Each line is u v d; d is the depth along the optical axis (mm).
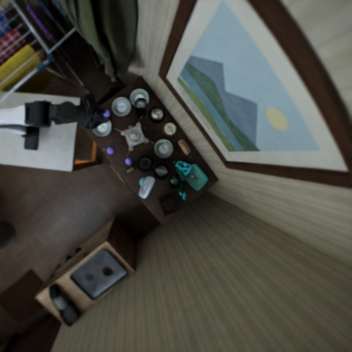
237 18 316
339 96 267
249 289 730
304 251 705
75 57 1755
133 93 1098
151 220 1996
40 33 1391
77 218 1870
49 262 1846
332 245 561
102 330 1053
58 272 1662
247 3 277
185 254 1237
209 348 613
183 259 1203
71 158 1065
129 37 746
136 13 608
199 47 471
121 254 1445
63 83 1757
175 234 1564
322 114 295
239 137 625
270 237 891
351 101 258
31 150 1022
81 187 1858
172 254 1336
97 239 1705
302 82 288
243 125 556
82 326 1212
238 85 452
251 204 1016
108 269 1392
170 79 773
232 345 575
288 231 813
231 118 587
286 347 470
